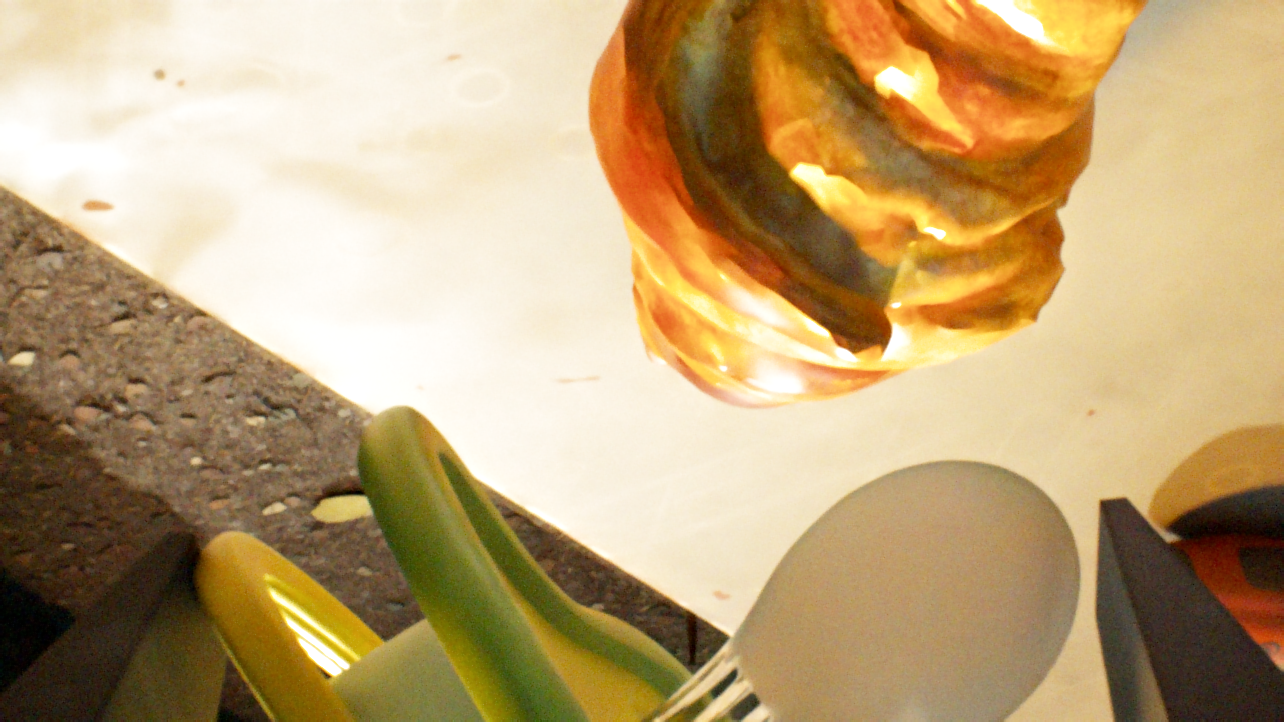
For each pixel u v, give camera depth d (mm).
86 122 369
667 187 335
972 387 476
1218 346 479
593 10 368
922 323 349
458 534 121
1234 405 499
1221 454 515
